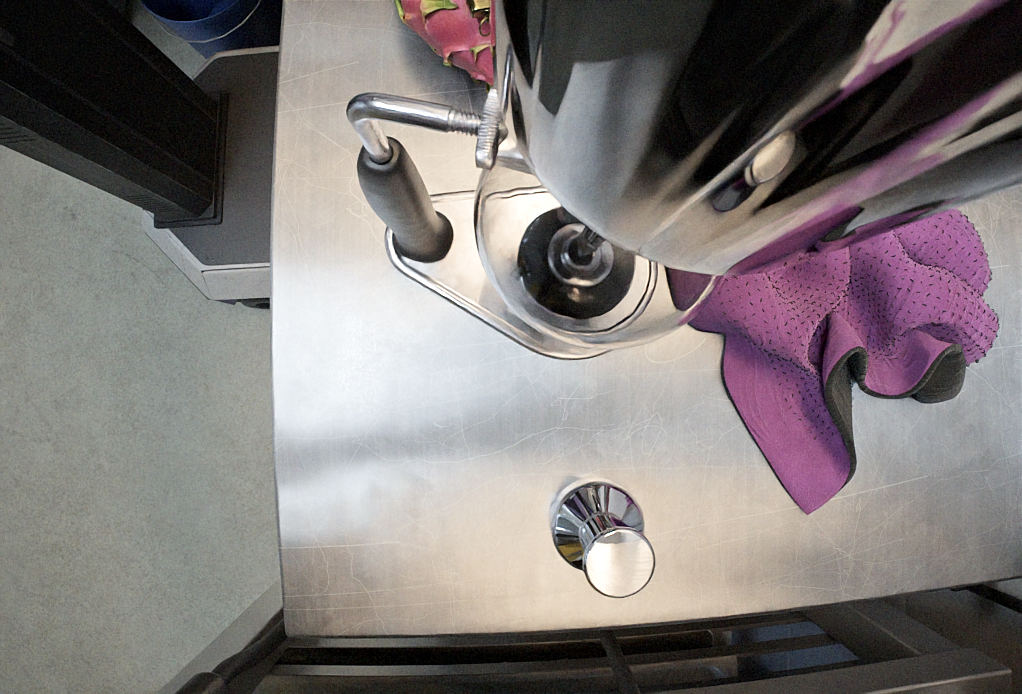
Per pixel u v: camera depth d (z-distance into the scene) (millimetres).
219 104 938
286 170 365
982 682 371
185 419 1180
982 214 388
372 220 367
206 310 1190
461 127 169
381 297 365
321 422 361
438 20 310
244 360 1191
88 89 602
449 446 364
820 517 374
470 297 359
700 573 369
